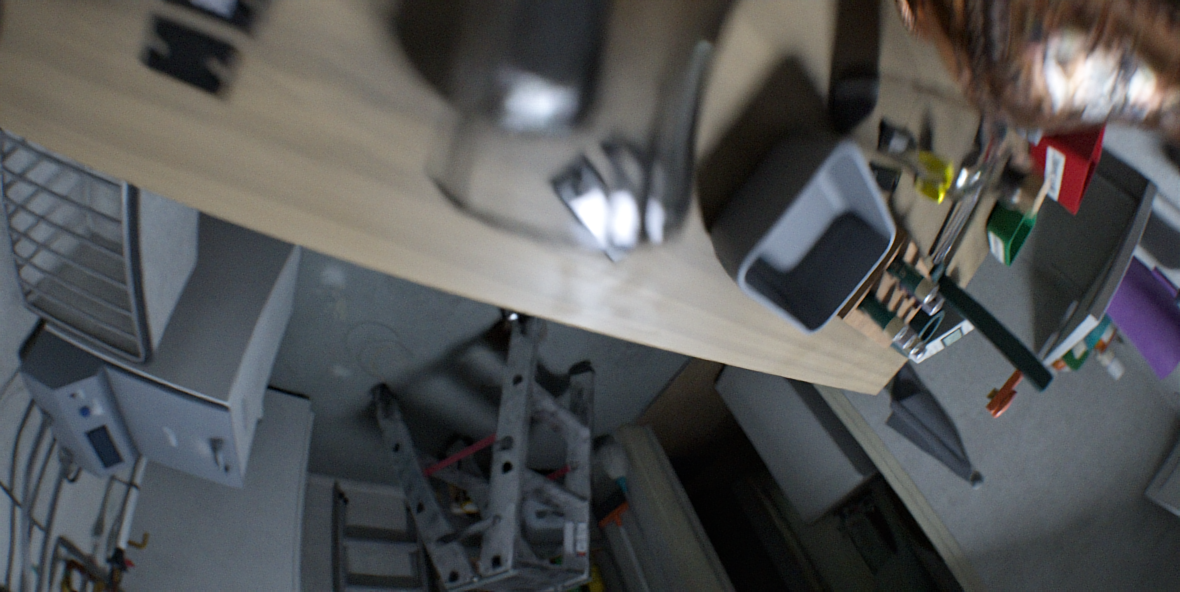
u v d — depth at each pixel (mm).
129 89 59
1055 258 551
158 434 394
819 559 2562
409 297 1136
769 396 1585
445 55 102
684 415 2107
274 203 105
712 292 201
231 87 79
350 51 91
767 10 122
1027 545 470
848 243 197
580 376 1503
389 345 1210
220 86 75
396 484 1687
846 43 139
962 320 313
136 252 256
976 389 769
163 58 60
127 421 352
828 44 137
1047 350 610
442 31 97
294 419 1083
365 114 103
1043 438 552
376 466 1559
